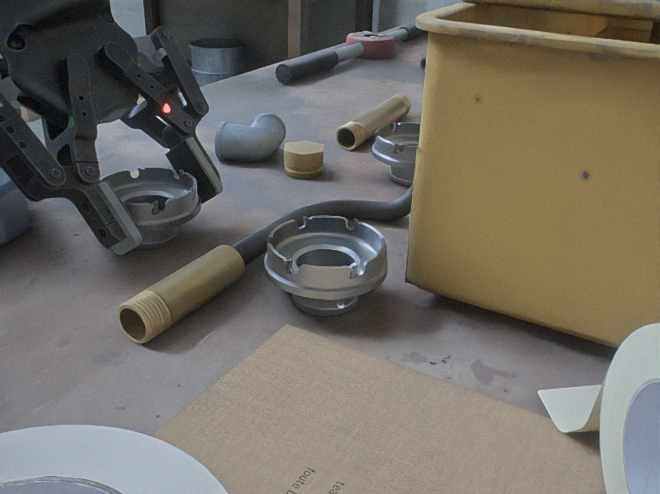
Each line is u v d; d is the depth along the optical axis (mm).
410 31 981
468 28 284
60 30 375
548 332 339
